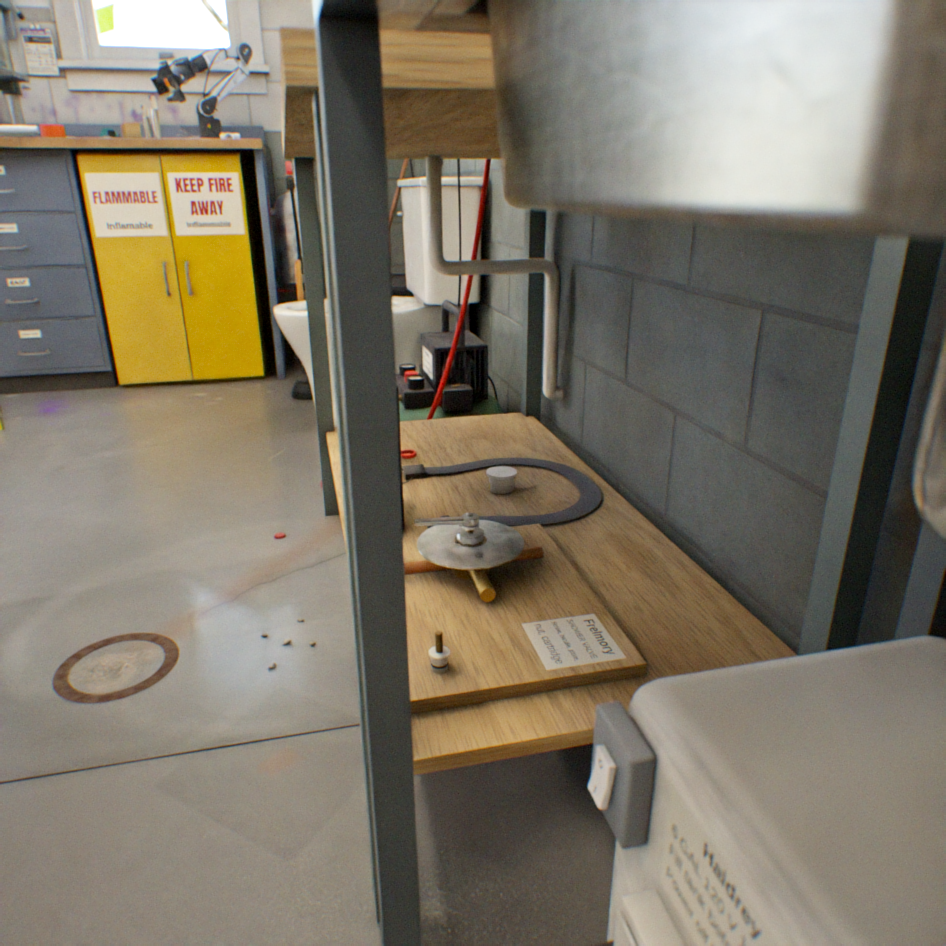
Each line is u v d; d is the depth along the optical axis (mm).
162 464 2183
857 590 800
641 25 226
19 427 2539
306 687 1198
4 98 3082
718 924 422
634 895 501
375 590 543
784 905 371
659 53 218
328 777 1014
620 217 1379
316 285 1626
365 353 478
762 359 996
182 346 3013
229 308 3002
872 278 706
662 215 238
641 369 1351
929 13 131
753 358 1015
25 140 2607
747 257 1007
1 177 2671
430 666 857
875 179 148
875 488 755
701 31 196
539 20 306
